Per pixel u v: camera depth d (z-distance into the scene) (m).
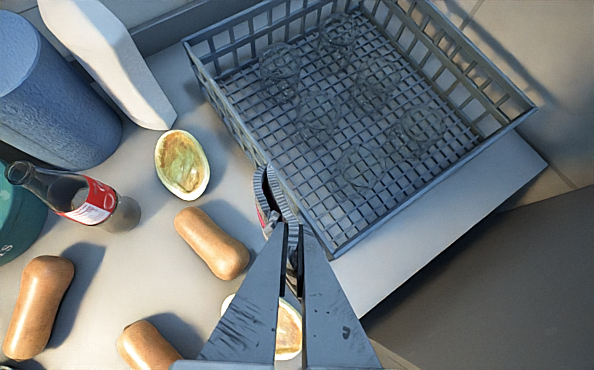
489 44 0.545
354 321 0.088
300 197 0.511
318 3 0.561
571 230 0.421
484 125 0.586
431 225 0.518
